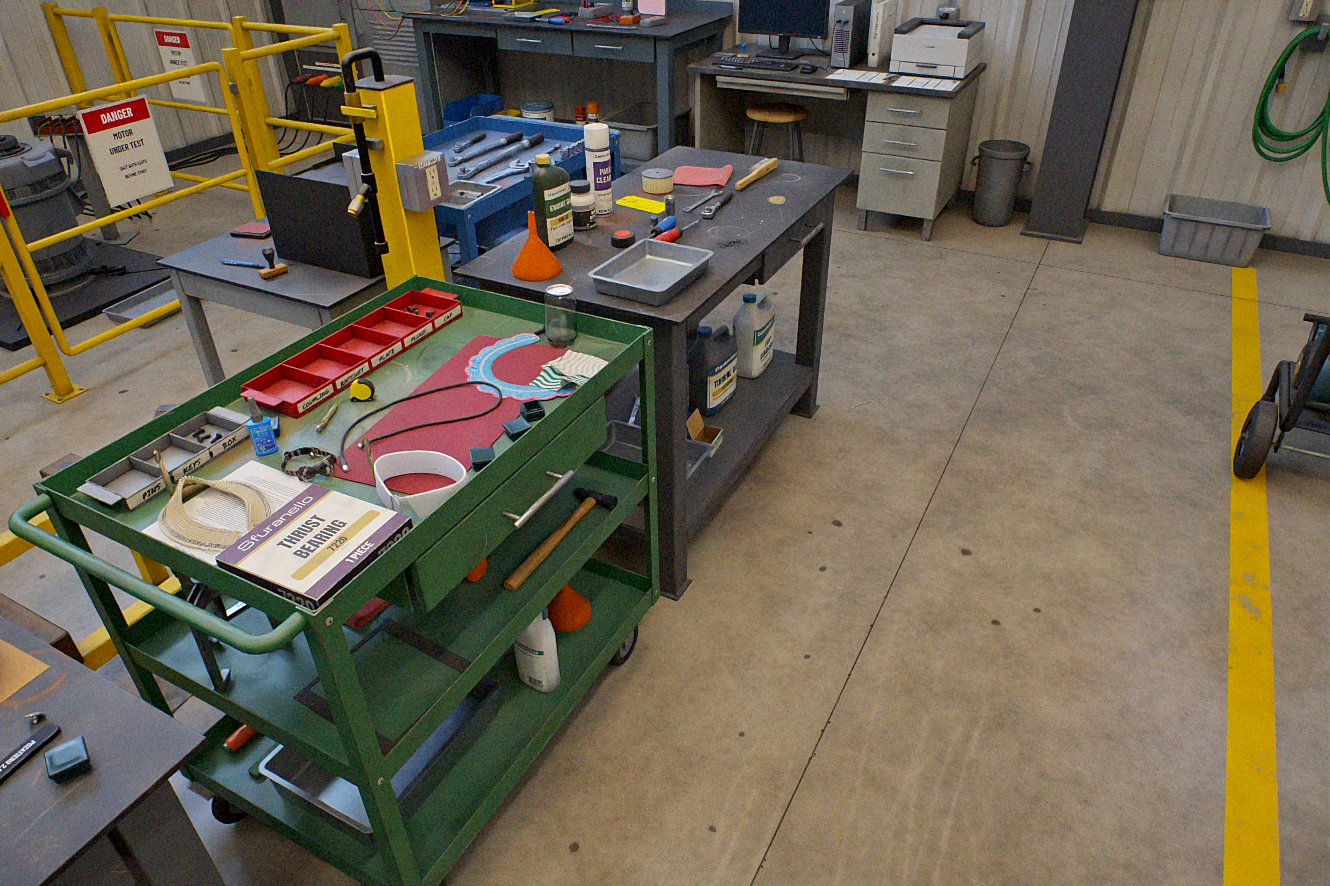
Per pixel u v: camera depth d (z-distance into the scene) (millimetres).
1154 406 3197
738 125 5235
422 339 1872
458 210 2406
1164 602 2381
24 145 3947
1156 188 4514
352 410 1648
